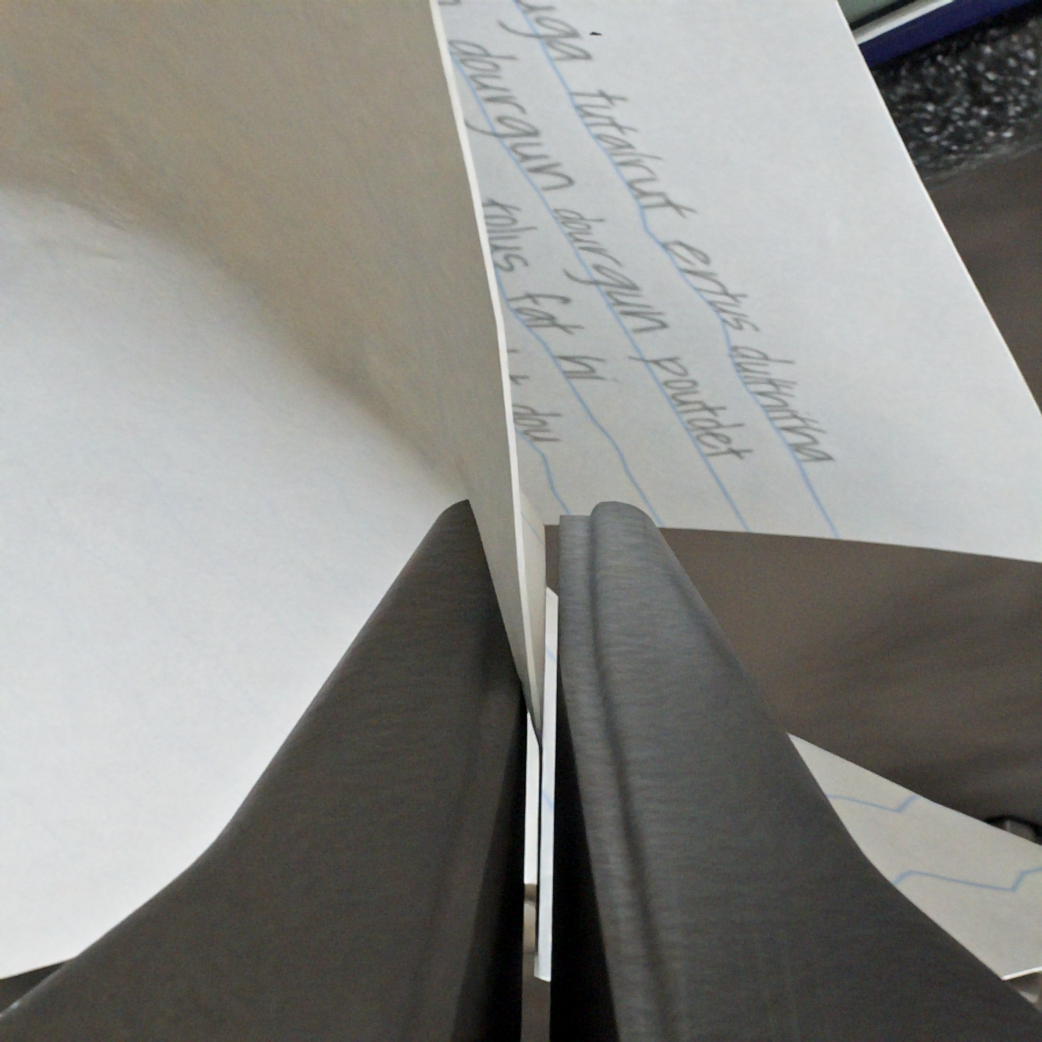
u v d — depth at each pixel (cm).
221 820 21.1
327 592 17.0
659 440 21.1
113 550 16.9
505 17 17.0
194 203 11.2
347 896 6.7
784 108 16.6
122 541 16.8
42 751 19.8
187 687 19.0
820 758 15.0
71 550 17.0
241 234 11.1
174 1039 6.0
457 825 7.2
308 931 6.5
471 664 8.1
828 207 17.4
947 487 20.2
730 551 29.5
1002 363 18.3
